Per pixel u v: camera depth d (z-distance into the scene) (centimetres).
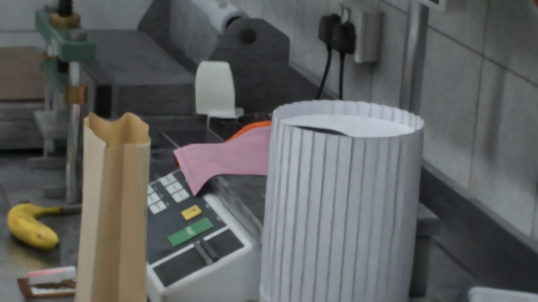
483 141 225.5
